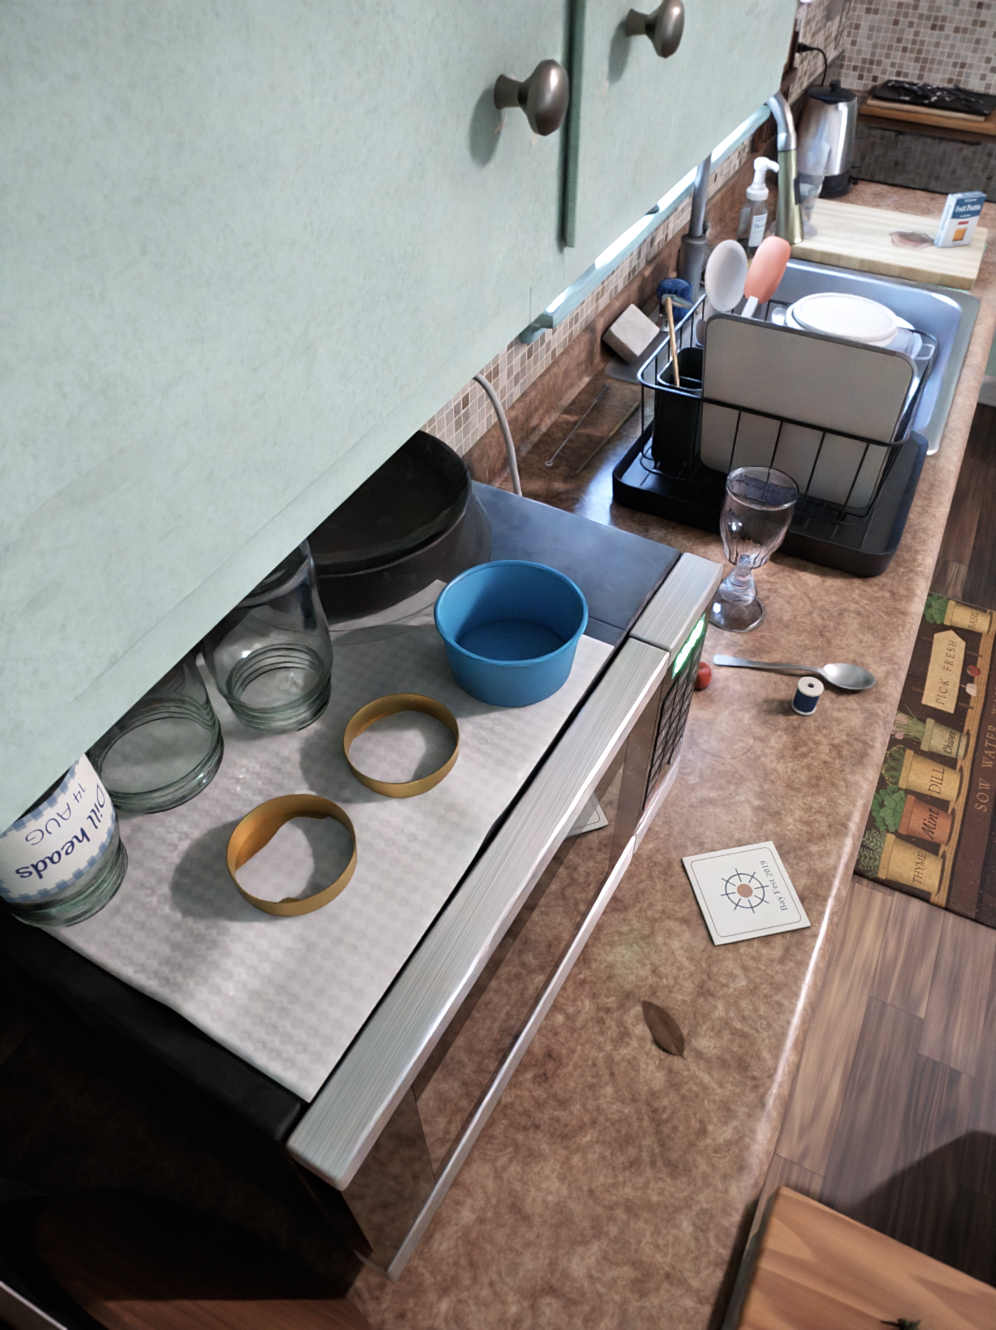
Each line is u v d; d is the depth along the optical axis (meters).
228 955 0.482
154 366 0.285
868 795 0.944
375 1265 0.597
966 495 2.818
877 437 1.078
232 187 0.288
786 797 0.939
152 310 0.276
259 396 0.336
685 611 0.677
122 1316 0.449
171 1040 0.458
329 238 0.341
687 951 0.823
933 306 1.770
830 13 2.352
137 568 0.308
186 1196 0.685
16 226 0.227
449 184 0.404
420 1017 0.467
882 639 1.098
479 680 0.593
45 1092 0.738
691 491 1.268
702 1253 0.656
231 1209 0.679
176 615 0.351
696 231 1.609
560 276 0.578
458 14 0.366
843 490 1.190
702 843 0.901
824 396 1.058
